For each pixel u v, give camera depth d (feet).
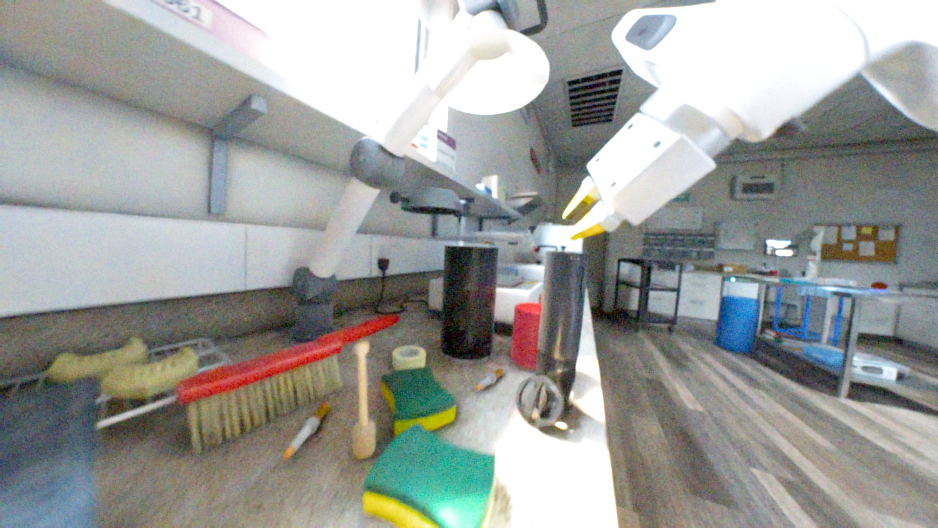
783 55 0.331
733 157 11.973
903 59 0.312
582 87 8.276
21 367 0.750
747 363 7.210
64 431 0.301
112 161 0.956
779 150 10.991
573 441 0.739
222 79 0.848
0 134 0.714
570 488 0.575
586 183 0.786
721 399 5.302
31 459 0.255
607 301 13.881
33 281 0.736
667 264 10.004
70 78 0.799
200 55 0.723
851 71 0.326
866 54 0.308
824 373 6.453
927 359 7.362
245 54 0.806
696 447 3.898
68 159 0.850
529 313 1.243
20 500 0.212
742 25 0.353
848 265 9.815
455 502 0.461
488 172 5.151
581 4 5.253
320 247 1.383
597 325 11.387
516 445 0.724
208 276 1.207
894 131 8.379
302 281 1.456
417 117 1.072
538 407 0.903
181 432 0.656
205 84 0.874
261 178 1.521
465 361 1.288
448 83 1.014
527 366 1.247
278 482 0.547
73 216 0.807
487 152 5.043
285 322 1.665
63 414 0.332
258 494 0.512
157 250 1.026
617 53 6.584
